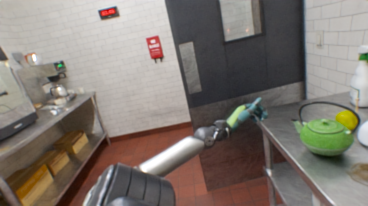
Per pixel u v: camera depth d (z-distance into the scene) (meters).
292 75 1.659
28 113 2.022
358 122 0.633
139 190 0.246
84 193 2.298
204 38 1.494
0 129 1.733
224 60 1.560
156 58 2.936
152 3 2.706
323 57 1.386
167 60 2.947
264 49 1.569
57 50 2.889
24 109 1.987
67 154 2.534
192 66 1.545
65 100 2.655
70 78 3.020
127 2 2.700
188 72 1.555
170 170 0.616
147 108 3.186
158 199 0.249
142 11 2.736
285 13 1.505
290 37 1.563
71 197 2.280
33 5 2.704
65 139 2.703
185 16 1.435
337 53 1.254
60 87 2.730
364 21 1.067
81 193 2.309
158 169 0.601
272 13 1.495
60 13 2.734
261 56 1.583
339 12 1.189
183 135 3.065
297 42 1.581
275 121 0.997
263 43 1.554
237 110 0.703
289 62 1.623
